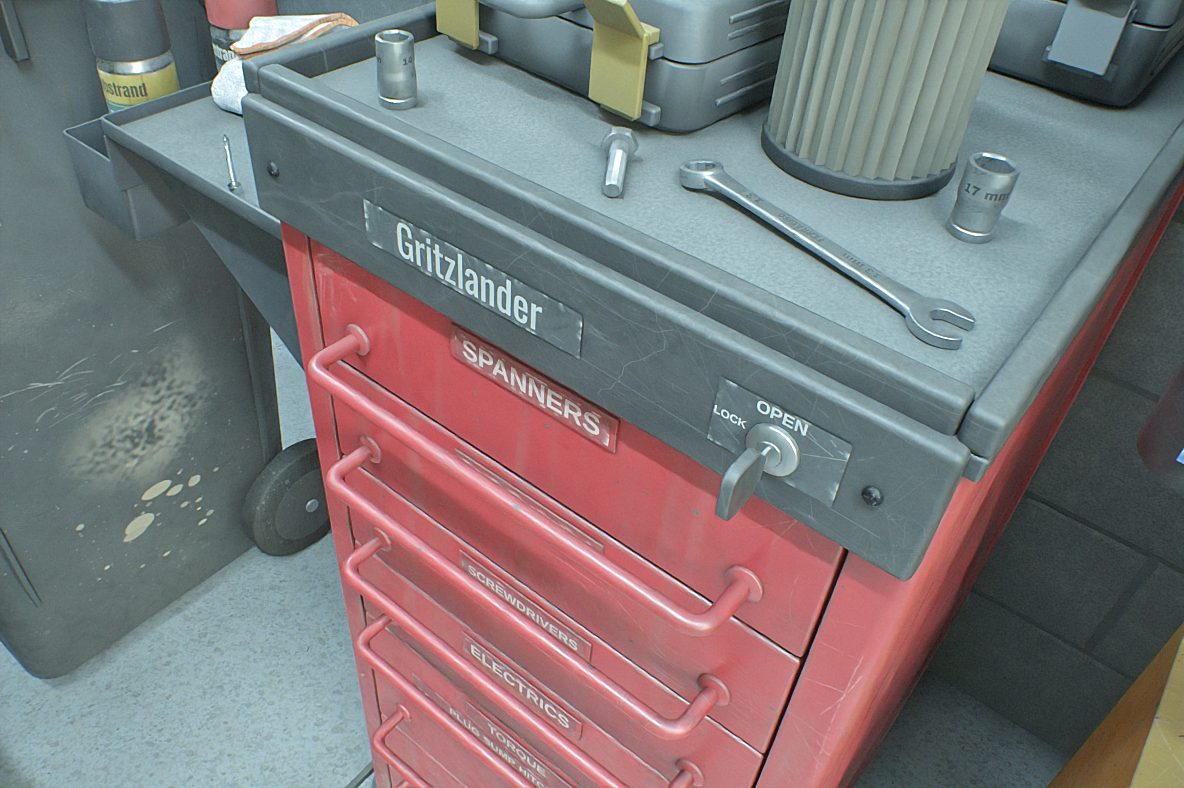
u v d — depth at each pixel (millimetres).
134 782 1221
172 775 1232
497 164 482
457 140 500
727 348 383
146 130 740
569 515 541
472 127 513
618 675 595
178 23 948
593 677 528
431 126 510
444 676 784
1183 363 371
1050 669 1284
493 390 527
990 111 582
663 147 510
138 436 1179
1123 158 544
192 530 1348
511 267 445
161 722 1287
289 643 1398
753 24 505
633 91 496
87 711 1291
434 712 716
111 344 1078
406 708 880
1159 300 959
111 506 1201
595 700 631
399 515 684
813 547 425
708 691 525
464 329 516
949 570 638
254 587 1470
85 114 918
